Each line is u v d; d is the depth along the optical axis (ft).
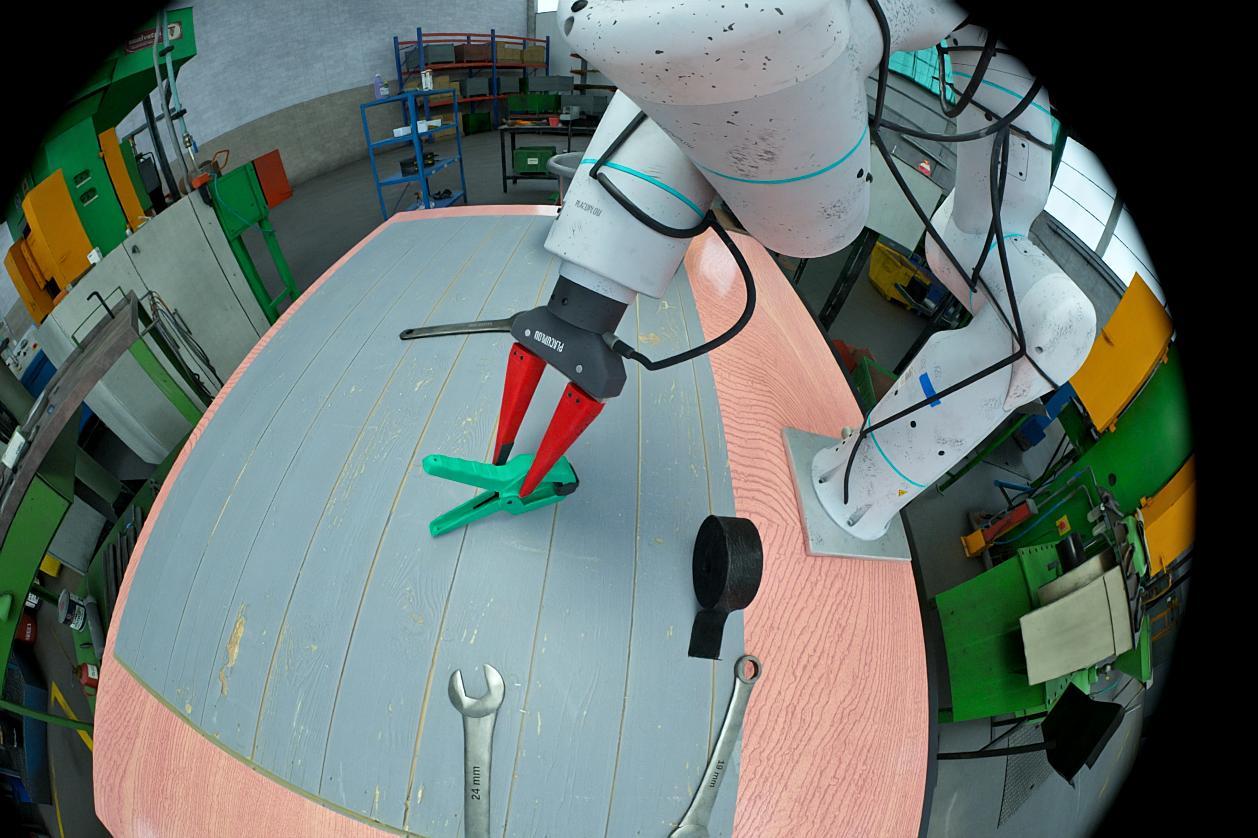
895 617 1.186
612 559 1.329
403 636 1.162
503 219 3.026
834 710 1.020
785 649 1.154
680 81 0.192
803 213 0.408
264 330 5.325
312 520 1.369
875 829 0.724
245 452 1.548
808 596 1.255
